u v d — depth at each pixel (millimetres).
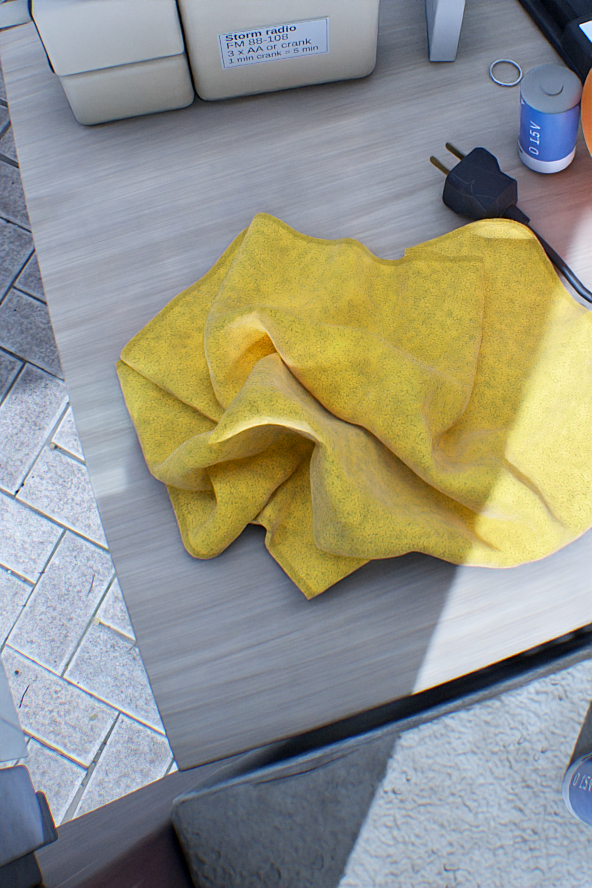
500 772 357
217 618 407
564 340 453
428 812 348
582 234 500
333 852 339
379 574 419
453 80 541
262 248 470
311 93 533
